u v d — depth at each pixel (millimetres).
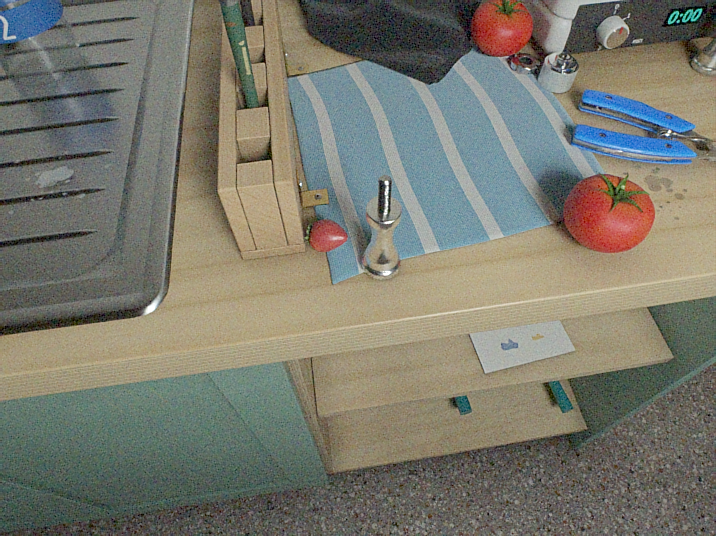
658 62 473
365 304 326
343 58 484
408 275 338
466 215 366
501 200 374
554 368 733
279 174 292
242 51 299
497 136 415
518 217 364
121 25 537
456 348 755
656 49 486
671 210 367
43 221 377
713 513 1043
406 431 1046
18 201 389
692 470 1094
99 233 370
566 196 375
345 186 385
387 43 479
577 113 431
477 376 729
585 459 1115
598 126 421
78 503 823
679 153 382
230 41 294
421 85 456
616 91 448
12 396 328
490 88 452
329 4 527
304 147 410
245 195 293
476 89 451
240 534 1042
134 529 1050
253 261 347
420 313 321
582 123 424
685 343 712
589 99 419
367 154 405
